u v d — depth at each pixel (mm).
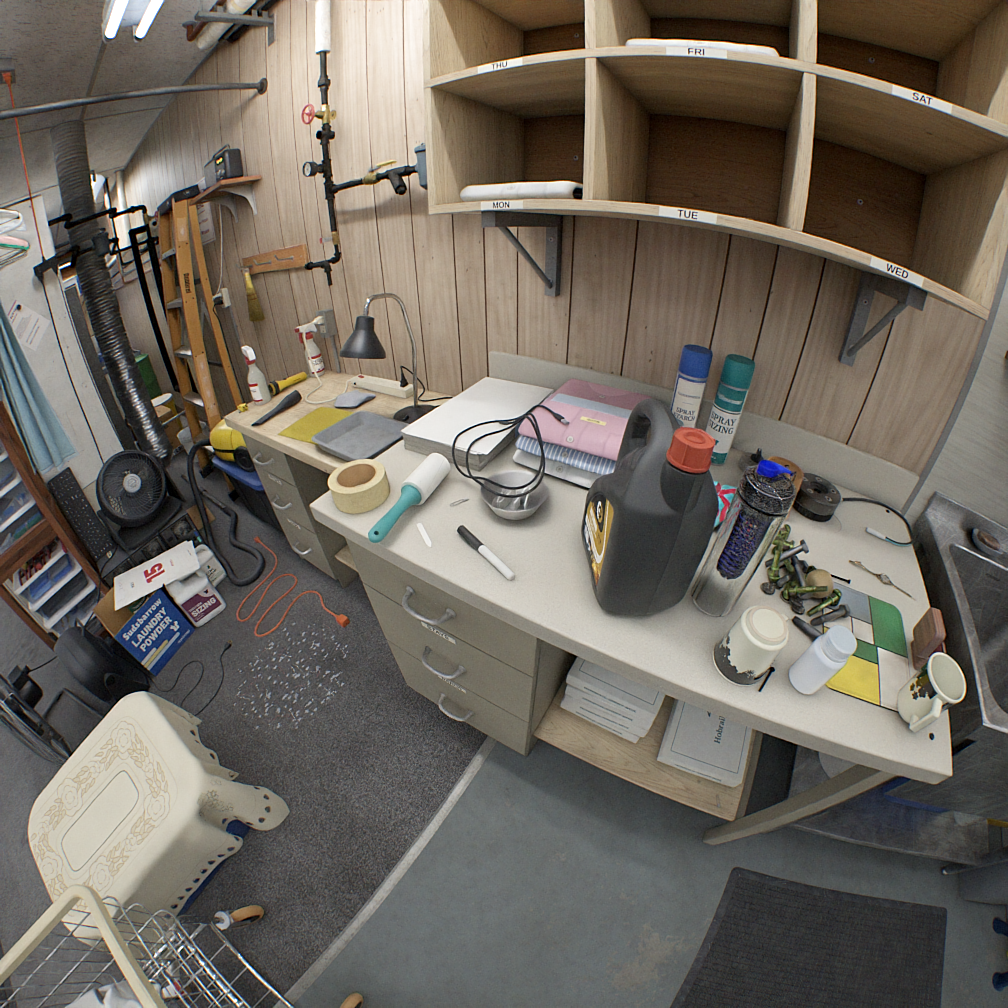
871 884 587
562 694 1104
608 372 971
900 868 583
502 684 806
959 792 342
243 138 1024
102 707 1065
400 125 795
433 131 503
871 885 585
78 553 1086
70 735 918
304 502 1335
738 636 417
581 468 725
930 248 357
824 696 401
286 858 820
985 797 303
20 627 1245
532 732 991
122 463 1335
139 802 592
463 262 986
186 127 1095
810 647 399
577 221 780
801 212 339
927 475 623
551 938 692
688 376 734
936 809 562
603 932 694
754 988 458
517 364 1071
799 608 512
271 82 811
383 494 720
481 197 567
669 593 489
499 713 934
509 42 503
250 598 1599
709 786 851
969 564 553
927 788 390
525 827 955
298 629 1489
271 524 1976
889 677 397
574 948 664
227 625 1476
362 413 1128
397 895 782
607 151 455
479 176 643
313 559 1623
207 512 2070
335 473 720
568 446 713
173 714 861
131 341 3339
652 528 420
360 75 719
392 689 1310
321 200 1068
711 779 856
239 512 2075
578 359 993
